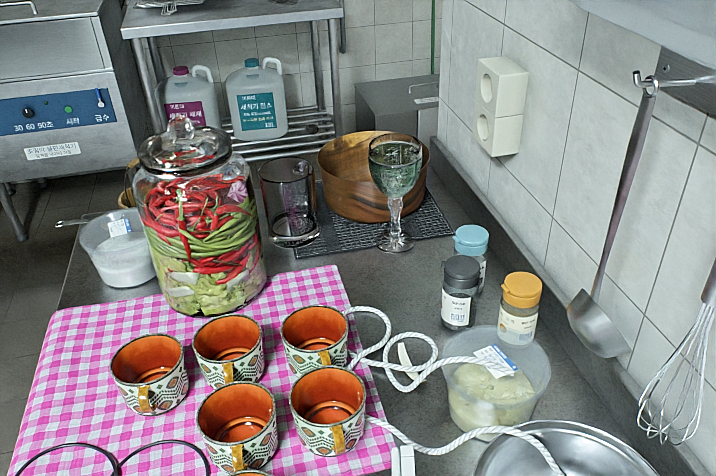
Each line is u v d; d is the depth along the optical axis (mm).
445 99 1126
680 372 595
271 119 2716
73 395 750
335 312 774
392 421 706
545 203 811
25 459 675
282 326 749
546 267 838
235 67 2966
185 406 733
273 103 2674
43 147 2365
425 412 715
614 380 682
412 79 3080
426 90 2948
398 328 834
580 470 617
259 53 2956
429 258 965
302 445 681
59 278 2369
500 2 844
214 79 2974
